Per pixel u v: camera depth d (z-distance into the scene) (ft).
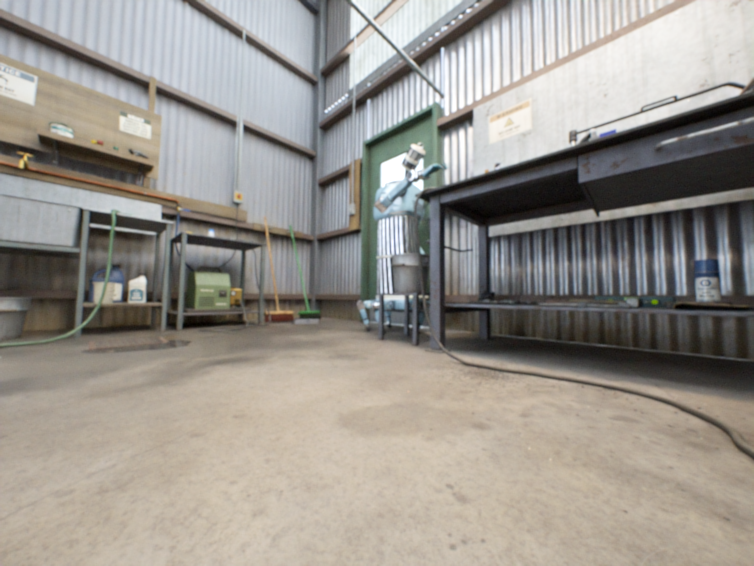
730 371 3.670
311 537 1.072
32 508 1.201
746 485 1.403
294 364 3.784
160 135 8.514
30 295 6.671
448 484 1.385
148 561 0.968
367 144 10.459
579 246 5.950
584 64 5.741
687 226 4.891
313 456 1.614
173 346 5.002
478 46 7.837
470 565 0.967
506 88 6.877
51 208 5.667
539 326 6.424
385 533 1.094
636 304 3.936
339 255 11.752
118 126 7.826
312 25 13.290
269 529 1.107
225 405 2.348
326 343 5.505
